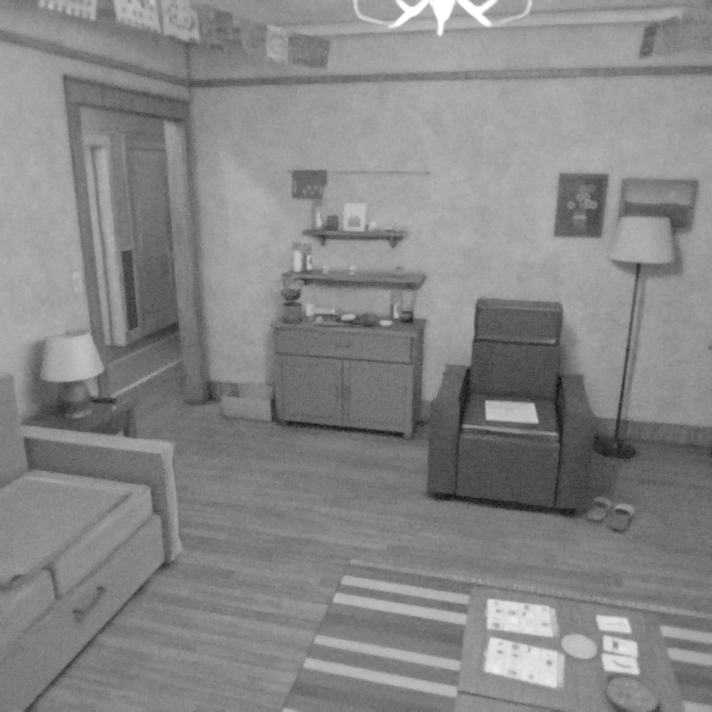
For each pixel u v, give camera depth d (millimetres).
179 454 4117
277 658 2390
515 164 4080
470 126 4085
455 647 2443
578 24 3776
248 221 4641
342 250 4524
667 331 4128
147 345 6692
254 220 4627
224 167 4573
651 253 3670
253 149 4483
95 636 2493
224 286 4833
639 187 3921
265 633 2520
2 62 2872
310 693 2221
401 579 2854
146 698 2199
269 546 3111
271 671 2327
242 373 5001
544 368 3787
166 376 5683
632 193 3940
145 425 4583
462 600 2715
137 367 5922
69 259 3413
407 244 4397
